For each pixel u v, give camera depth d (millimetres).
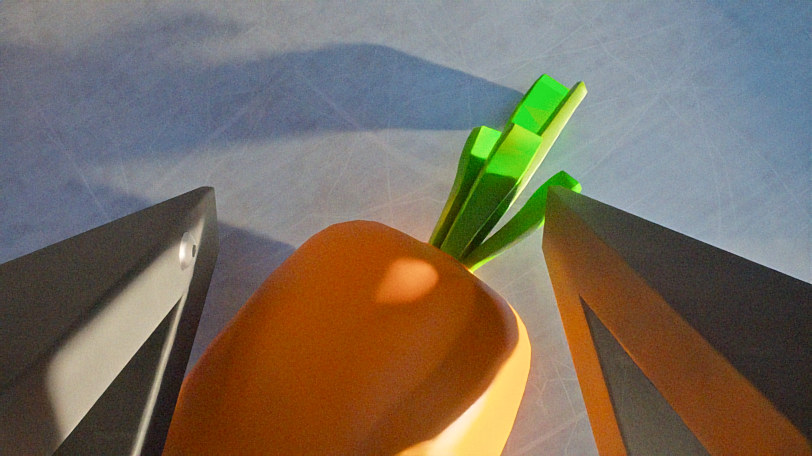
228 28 167
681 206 167
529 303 167
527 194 167
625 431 118
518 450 166
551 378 167
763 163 167
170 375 128
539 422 167
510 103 167
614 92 168
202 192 140
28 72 167
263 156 167
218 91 167
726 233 167
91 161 167
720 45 168
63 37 167
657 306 104
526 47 168
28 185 167
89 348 100
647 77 168
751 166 167
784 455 79
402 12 168
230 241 167
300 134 167
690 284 105
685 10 168
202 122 167
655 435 118
